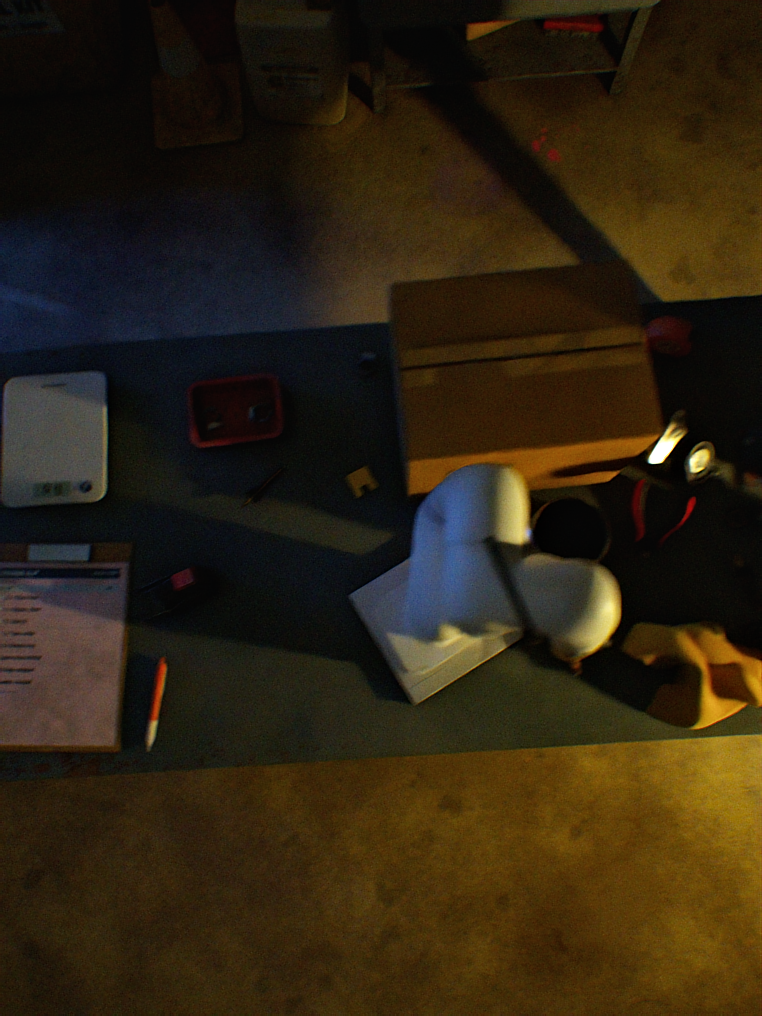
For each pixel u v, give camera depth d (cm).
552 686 120.3
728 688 118.7
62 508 128.1
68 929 195.5
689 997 188.5
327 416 129.8
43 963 194.1
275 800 200.0
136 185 235.7
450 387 100.8
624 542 124.3
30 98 242.8
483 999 189.7
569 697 119.9
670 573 123.1
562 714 119.4
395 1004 190.0
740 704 118.7
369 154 235.4
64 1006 192.1
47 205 235.3
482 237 229.0
